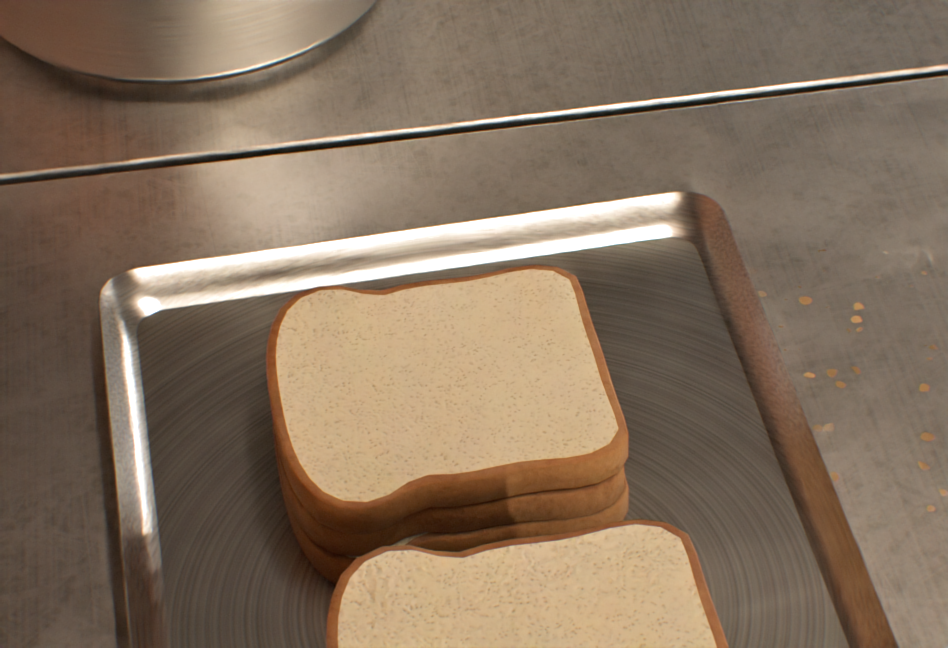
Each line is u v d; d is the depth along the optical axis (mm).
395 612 703
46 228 941
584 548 719
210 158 974
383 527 778
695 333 881
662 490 824
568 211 917
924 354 875
